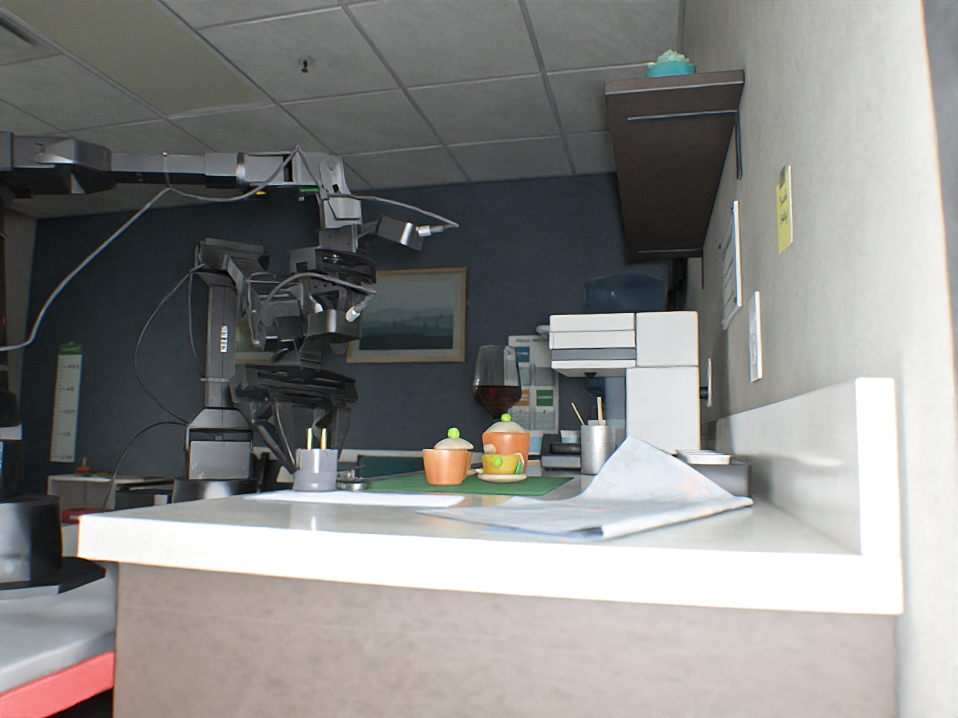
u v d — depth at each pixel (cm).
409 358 399.1
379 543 44.4
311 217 428.2
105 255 463.1
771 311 80.8
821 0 53.2
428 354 398.0
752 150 92.6
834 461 43.8
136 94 301.3
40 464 456.0
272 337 78.2
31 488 455.6
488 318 393.3
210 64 276.6
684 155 123.1
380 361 403.2
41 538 65.5
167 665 47.8
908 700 36.5
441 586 43.1
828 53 51.9
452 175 396.3
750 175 95.1
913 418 36.3
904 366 37.6
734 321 117.4
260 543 46.3
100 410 449.1
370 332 408.1
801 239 63.7
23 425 463.3
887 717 37.0
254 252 105.8
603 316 135.0
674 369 130.0
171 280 447.5
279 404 72.6
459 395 391.9
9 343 459.2
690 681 39.7
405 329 403.1
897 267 38.4
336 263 82.5
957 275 30.3
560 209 390.9
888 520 37.5
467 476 108.2
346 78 287.6
